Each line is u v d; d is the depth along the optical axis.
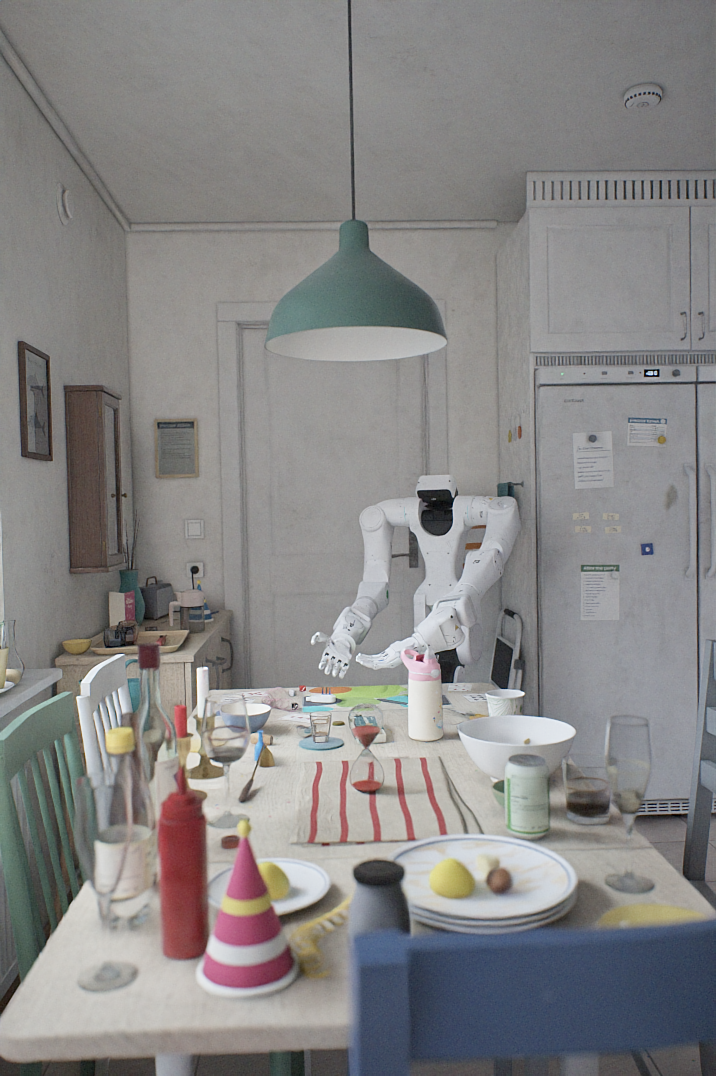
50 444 2.651
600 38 2.372
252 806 1.463
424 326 1.460
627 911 1.026
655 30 2.338
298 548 3.986
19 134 2.475
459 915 0.979
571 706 3.308
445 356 3.888
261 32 2.308
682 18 2.283
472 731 1.646
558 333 3.315
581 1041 0.575
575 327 3.315
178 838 0.959
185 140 2.969
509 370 3.681
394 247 3.875
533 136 2.994
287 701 2.261
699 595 3.319
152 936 1.022
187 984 0.917
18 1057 0.833
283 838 1.318
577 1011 0.574
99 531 2.874
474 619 2.353
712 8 2.239
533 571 3.361
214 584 3.896
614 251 3.311
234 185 3.388
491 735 1.667
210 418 3.871
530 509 3.367
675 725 3.325
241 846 0.930
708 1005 0.585
